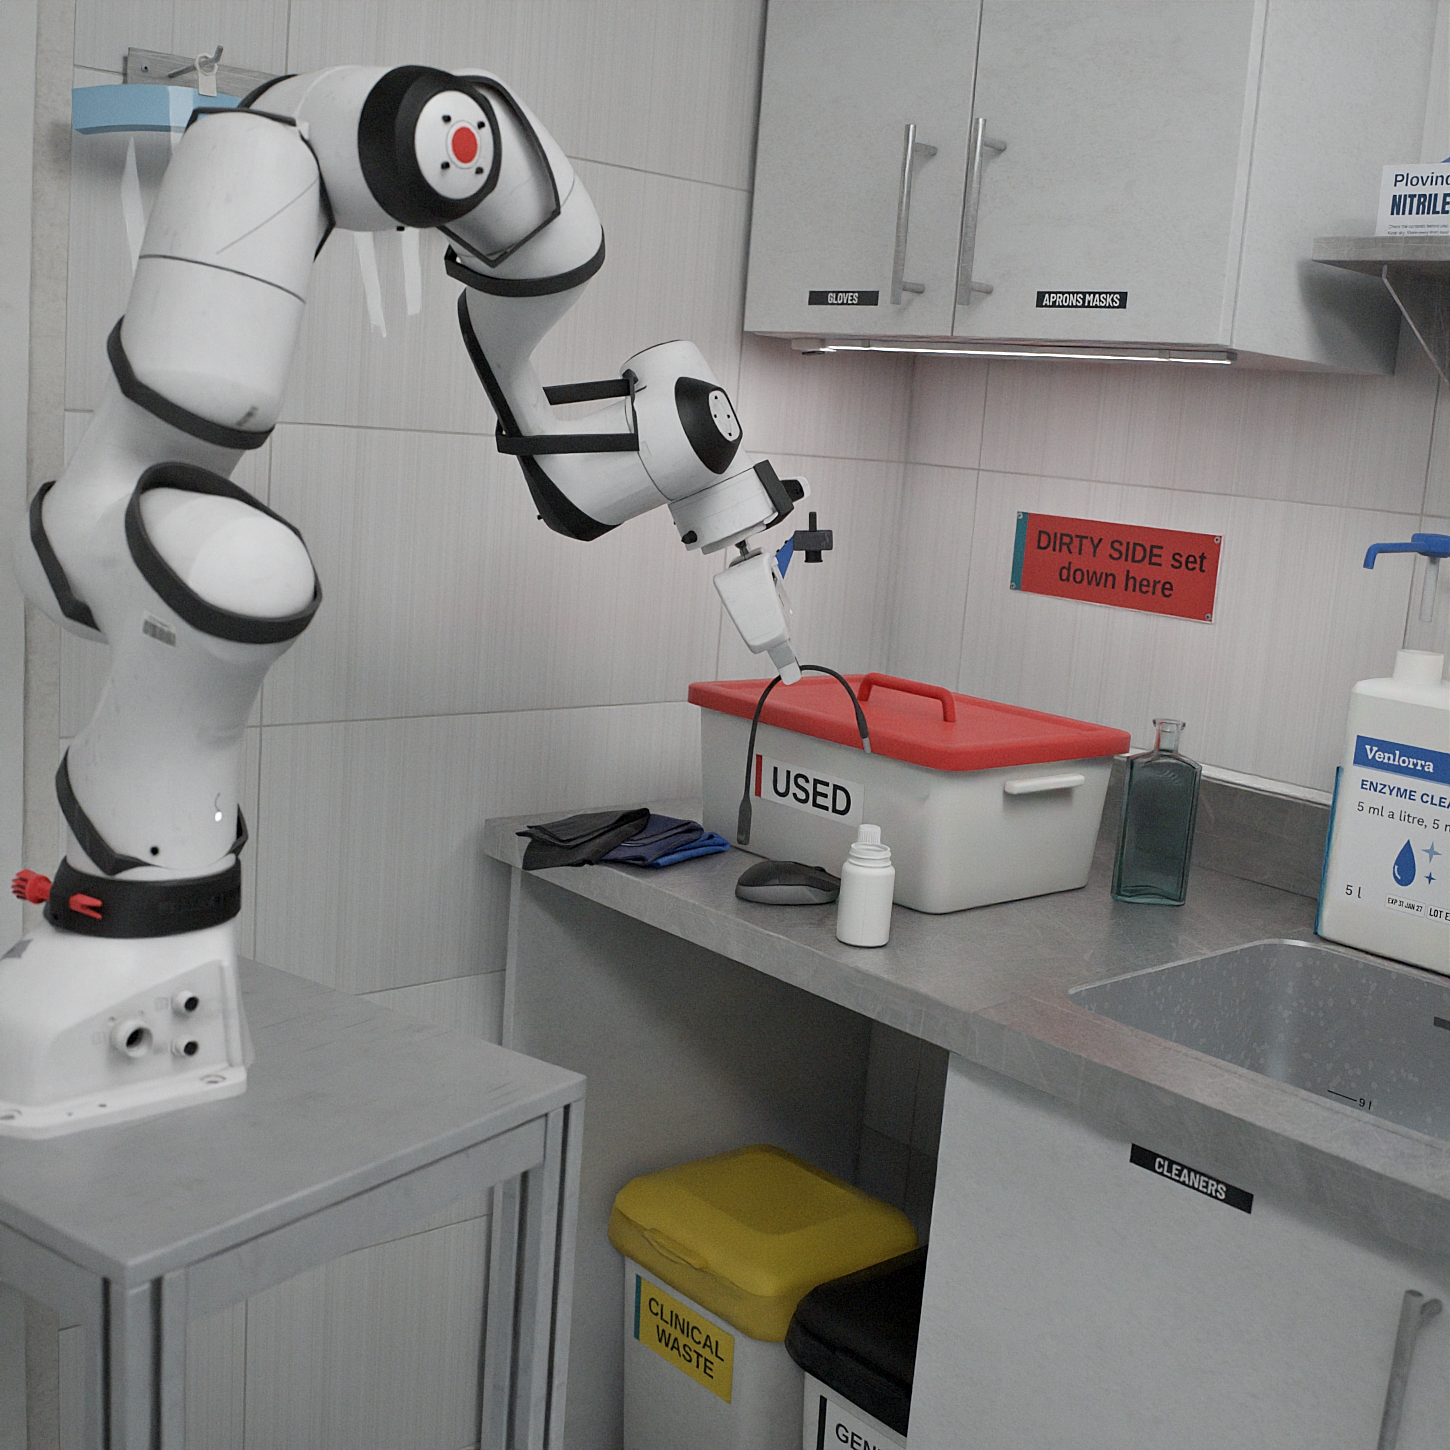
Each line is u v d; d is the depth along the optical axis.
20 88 1.482
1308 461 1.856
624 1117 2.125
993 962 1.548
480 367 1.401
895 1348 1.763
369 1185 1.067
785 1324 1.918
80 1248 0.941
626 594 2.033
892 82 1.847
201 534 1.054
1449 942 1.602
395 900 1.900
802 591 2.217
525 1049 2.006
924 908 1.687
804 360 2.150
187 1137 1.081
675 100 1.953
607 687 2.039
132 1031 1.115
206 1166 1.043
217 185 1.096
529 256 1.301
